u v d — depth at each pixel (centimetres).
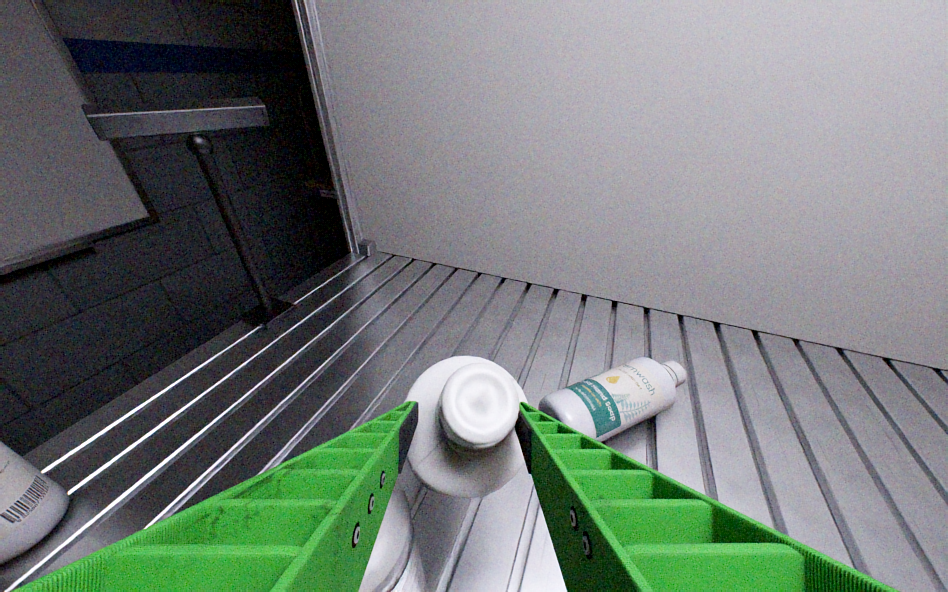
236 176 132.0
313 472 7.4
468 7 46.3
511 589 27.3
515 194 57.1
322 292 62.3
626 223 52.4
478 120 53.4
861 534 29.5
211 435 37.7
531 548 28.7
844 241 43.0
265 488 7.2
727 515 6.0
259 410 40.5
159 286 115.9
